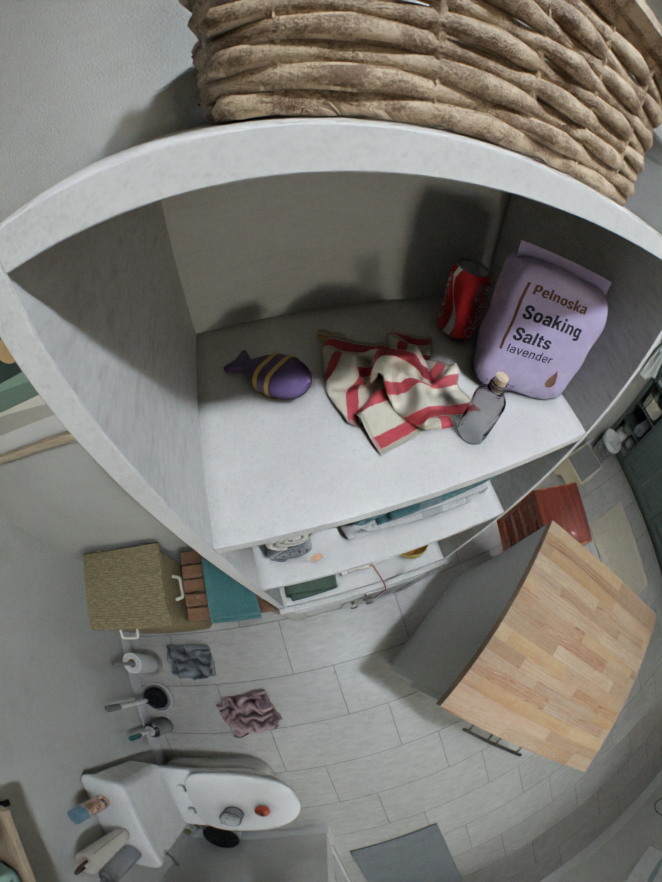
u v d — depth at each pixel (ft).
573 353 1.061
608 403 1.082
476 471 1.172
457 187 1.199
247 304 1.553
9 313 0.239
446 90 0.248
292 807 2.060
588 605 2.189
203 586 3.935
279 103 0.282
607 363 1.039
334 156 0.238
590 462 5.759
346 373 1.319
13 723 1.060
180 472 0.875
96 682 2.962
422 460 1.202
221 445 1.239
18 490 2.237
